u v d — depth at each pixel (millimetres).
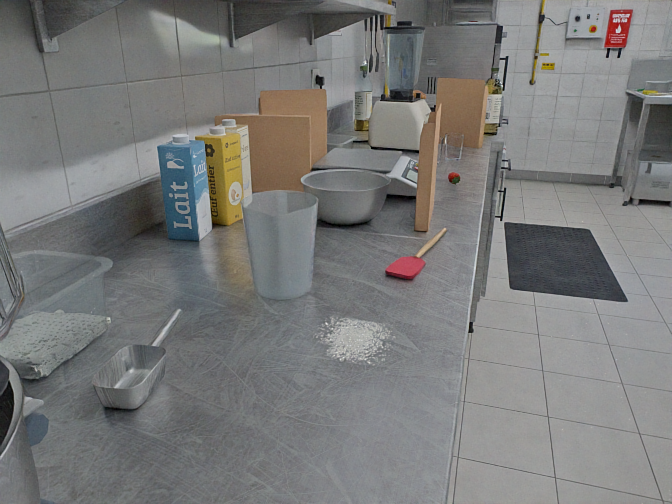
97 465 501
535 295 2819
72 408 579
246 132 1240
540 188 4852
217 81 1382
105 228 996
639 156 4371
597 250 3405
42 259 860
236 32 1419
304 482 482
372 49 2989
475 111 1932
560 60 4696
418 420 561
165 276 902
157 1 1109
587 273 3066
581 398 2009
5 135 798
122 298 825
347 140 1841
